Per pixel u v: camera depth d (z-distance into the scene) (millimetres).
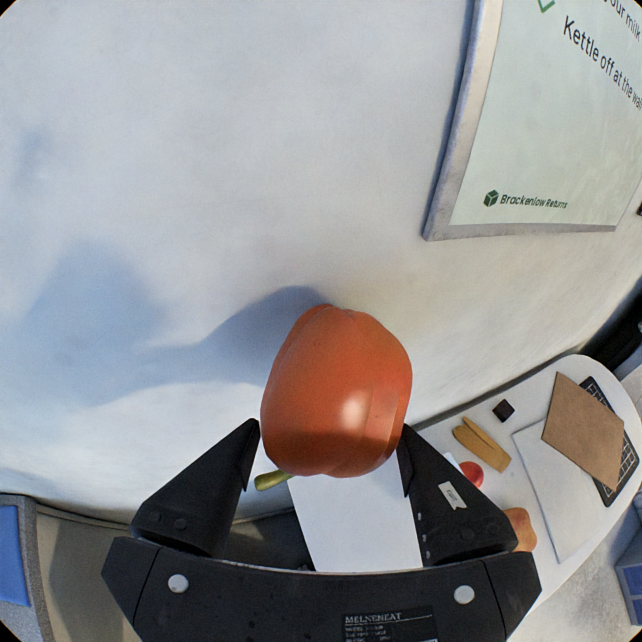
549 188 148
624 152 135
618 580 611
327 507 398
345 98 91
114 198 89
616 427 457
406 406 122
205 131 86
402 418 122
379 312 203
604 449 426
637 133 120
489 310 262
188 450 289
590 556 795
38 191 70
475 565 55
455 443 473
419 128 108
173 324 149
